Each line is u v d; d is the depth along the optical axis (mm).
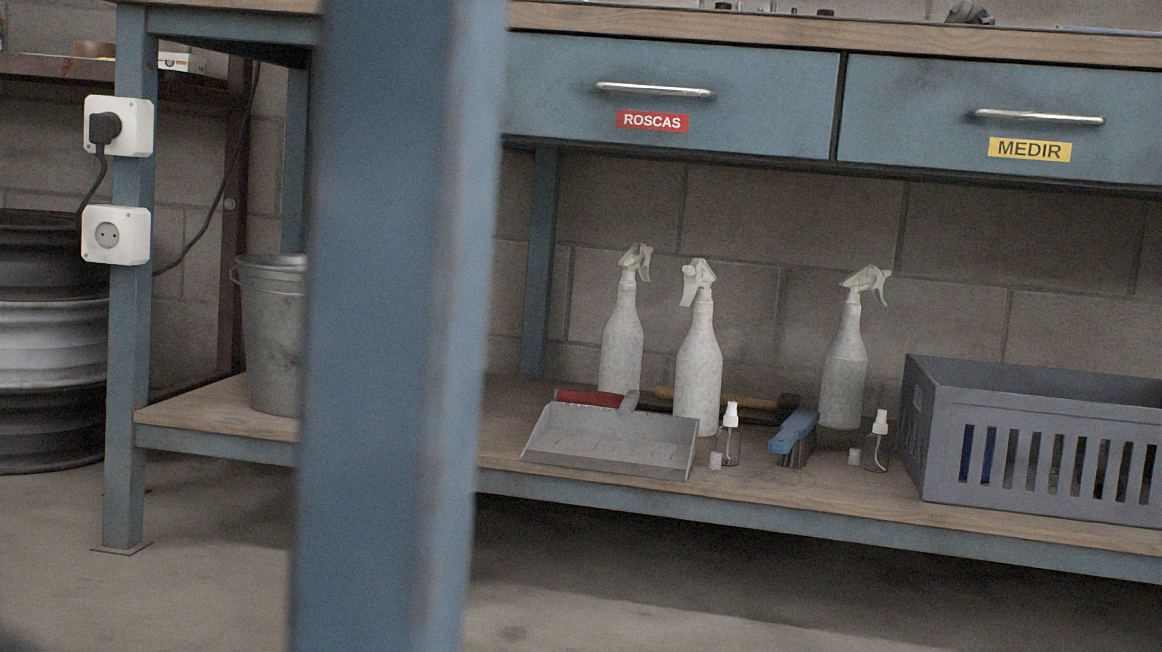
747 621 1747
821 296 2238
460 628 289
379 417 255
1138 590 2046
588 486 1677
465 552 286
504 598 1756
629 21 1551
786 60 1531
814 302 2242
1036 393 1886
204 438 1776
